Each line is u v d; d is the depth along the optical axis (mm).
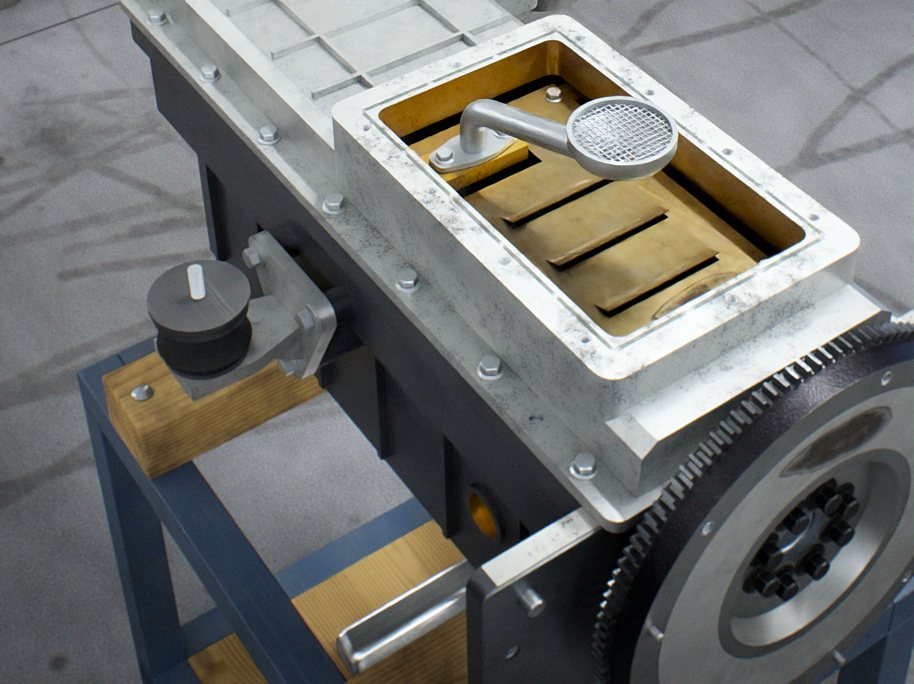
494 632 906
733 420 894
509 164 1117
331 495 2126
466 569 1763
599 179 1102
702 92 2845
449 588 1756
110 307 2413
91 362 2322
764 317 972
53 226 2562
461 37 1230
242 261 1453
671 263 1041
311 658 1234
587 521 926
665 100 1124
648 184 1106
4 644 1945
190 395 1150
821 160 2690
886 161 2687
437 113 1152
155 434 1350
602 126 1012
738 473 877
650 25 3016
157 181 2651
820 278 990
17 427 2223
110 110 2808
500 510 1150
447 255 1029
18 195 2624
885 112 2796
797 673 1046
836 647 1065
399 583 1781
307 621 1742
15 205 2603
